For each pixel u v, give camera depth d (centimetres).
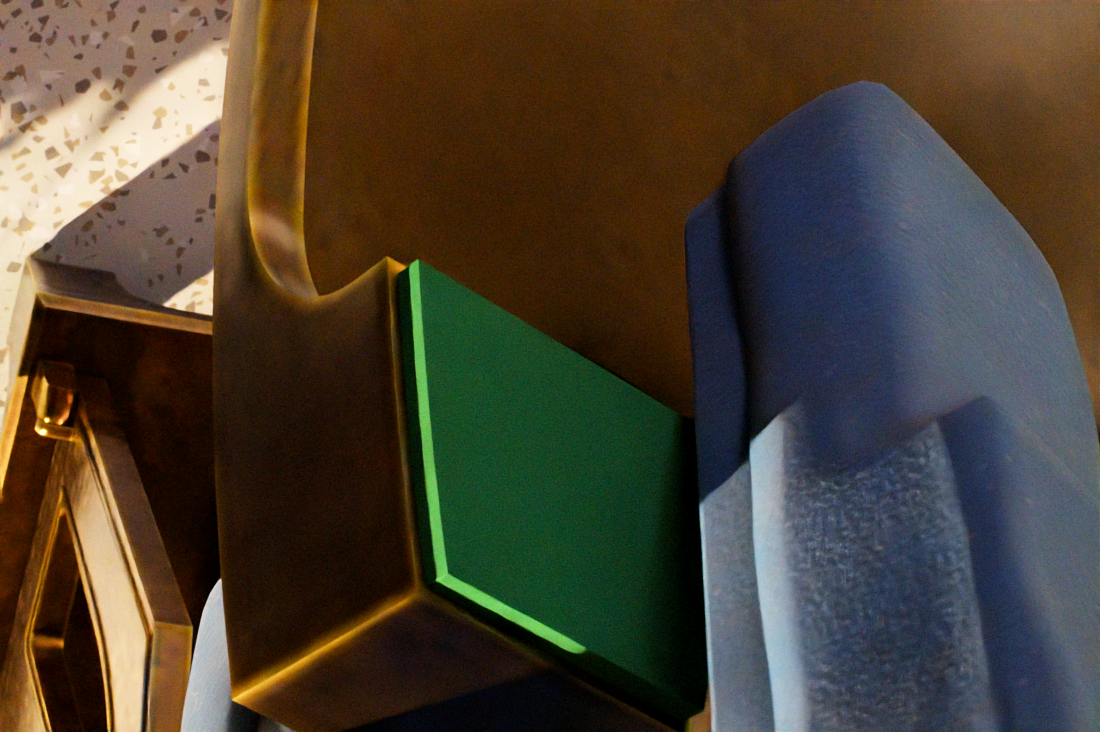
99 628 38.2
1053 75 17.6
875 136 12.9
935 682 9.3
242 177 13.3
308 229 13.5
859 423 10.9
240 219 13.2
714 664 10.5
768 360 11.8
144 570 36.9
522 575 11.6
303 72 13.7
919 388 11.0
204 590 44.6
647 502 12.2
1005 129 17.1
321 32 14.0
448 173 14.2
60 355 42.4
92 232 43.7
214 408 13.0
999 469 10.0
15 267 43.6
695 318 12.7
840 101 13.3
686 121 15.4
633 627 11.8
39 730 40.9
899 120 13.3
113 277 43.6
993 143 17.0
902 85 16.7
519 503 11.7
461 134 14.4
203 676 13.9
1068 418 12.3
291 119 13.6
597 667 11.8
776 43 16.1
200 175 43.8
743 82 15.8
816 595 10.1
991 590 9.5
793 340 11.8
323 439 12.2
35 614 42.4
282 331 12.6
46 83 42.6
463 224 14.1
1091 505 10.5
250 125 13.4
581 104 15.0
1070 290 16.9
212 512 44.1
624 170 15.0
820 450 10.9
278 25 13.8
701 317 12.7
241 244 13.2
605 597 11.8
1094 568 10.1
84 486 40.6
